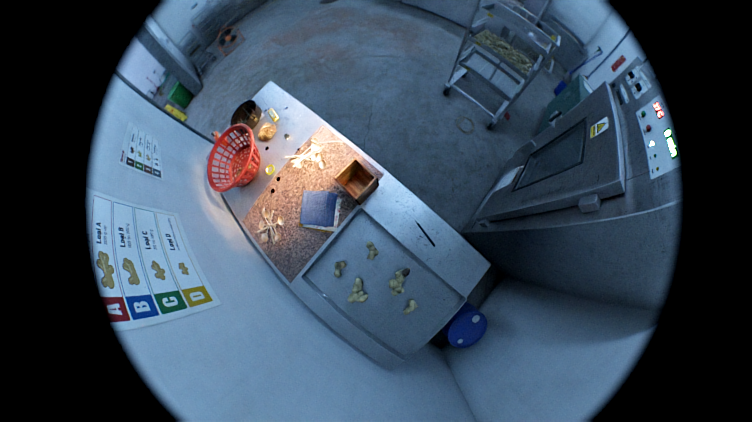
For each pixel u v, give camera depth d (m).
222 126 1.879
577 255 0.448
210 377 0.145
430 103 1.836
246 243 0.772
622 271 0.218
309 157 0.834
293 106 0.901
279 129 0.878
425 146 1.749
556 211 0.527
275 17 2.426
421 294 0.738
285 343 0.466
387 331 0.708
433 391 0.676
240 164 0.848
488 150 1.741
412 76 1.907
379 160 1.731
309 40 2.108
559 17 1.380
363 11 2.250
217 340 0.259
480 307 1.477
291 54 2.058
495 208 1.025
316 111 1.841
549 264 0.677
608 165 0.264
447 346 1.386
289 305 0.676
